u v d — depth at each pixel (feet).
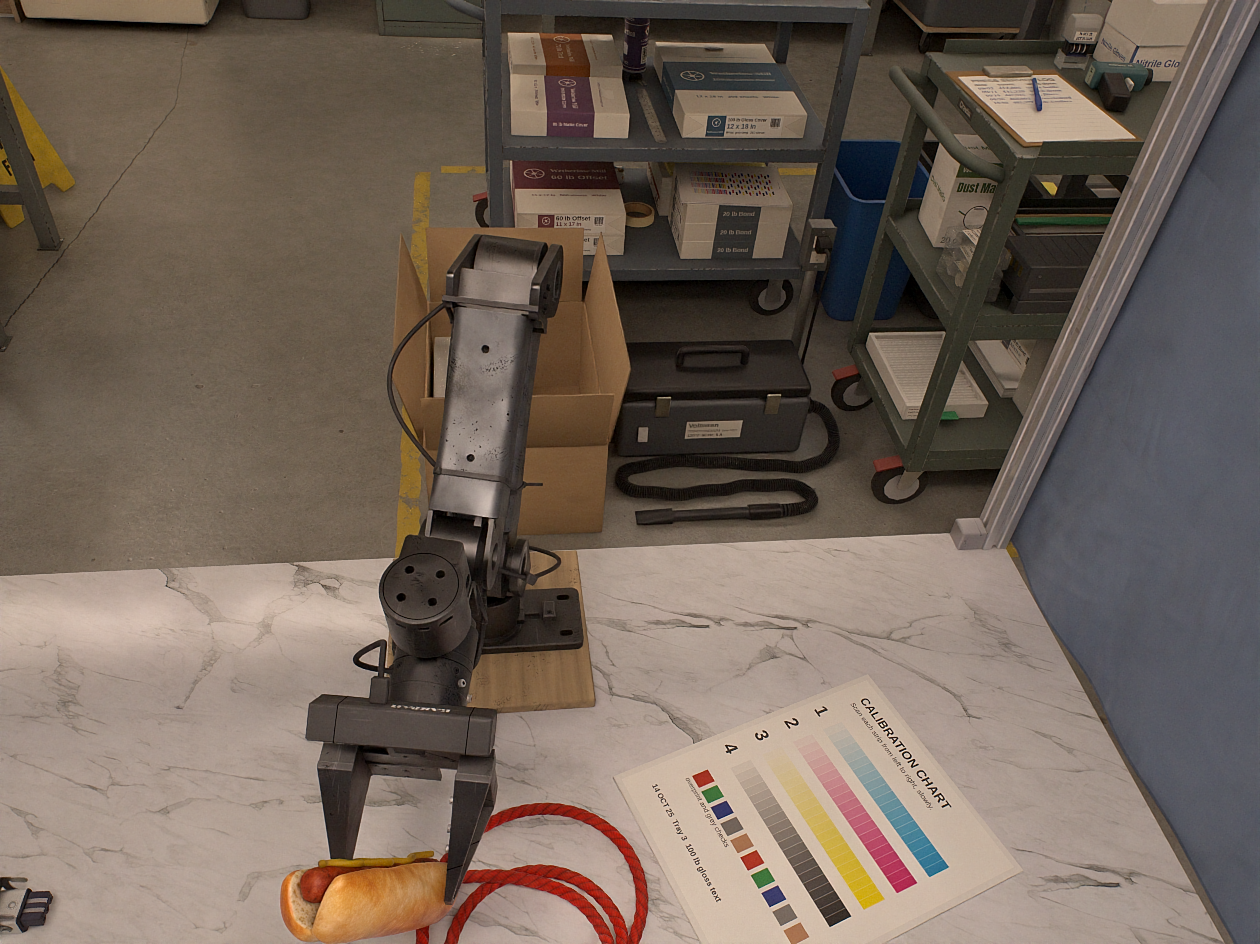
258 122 11.593
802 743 3.211
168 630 3.382
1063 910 2.885
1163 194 2.923
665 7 7.268
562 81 8.309
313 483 7.385
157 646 3.333
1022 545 3.876
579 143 7.949
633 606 3.589
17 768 2.990
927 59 6.637
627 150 7.961
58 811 2.902
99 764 3.014
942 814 3.064
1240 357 2.732
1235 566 2.773
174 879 2.780
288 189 10.520
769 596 3.666
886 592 3.719
